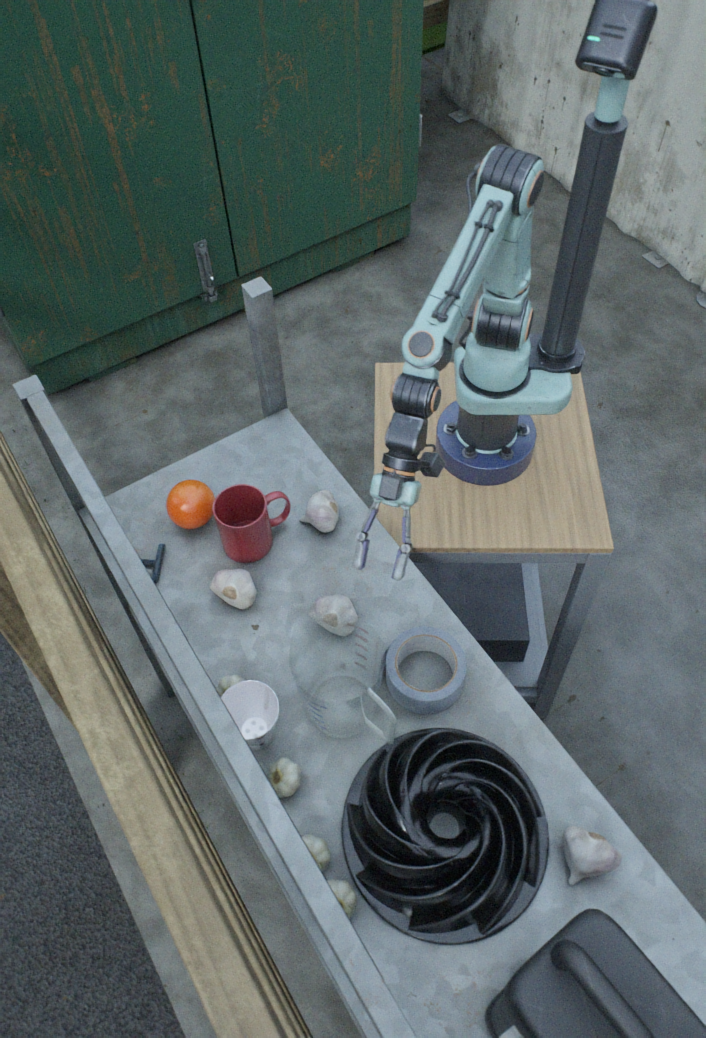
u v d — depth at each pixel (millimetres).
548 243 2947
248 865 1763
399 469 981
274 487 1405
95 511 1060
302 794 1102
